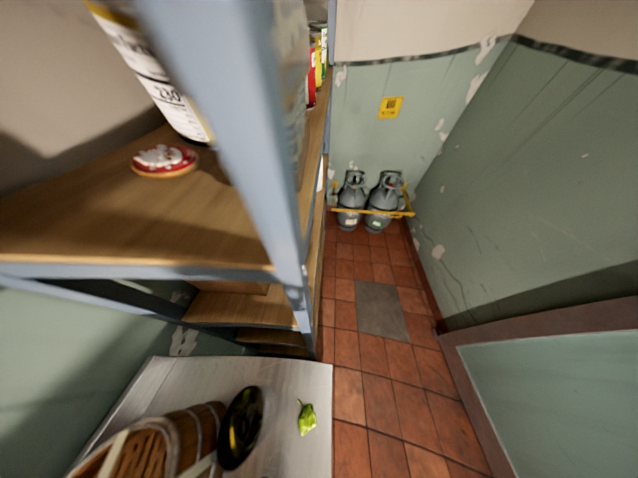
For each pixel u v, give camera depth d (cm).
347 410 112.8
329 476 42.3
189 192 32.3
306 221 28.5
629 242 70.2
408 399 117.0
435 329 139.4
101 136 39.0
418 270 165.4
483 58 120.9
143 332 47.9
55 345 36.8
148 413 48.8
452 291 126.7
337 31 114.0
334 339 132.1
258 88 8.4
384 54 118.5
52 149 34.5
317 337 132.5
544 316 81.5
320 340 131.4
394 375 122.4
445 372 125.6
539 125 93.7
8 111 31.9
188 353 61.7
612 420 71.5
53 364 37.1
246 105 8.9
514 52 112.3
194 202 30.8
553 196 85.1
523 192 94.0
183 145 41.5
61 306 36.4
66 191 31.1
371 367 123.7
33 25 34.3
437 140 150.3
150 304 45.9
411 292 154.9
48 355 36.4
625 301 67.2
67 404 39.7
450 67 122.5
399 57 119.2
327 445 44.2
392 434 109.3
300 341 82.4
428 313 145.5
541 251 86.4
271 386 49.2
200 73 8.4
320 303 146.8
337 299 149.3
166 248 25.1
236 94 8.7
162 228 27.2
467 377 113.3
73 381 39.6
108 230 26.9
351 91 130.4
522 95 102.9
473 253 113.1
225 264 23.7
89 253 24.8
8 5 32.9
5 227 27.0
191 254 24.5
